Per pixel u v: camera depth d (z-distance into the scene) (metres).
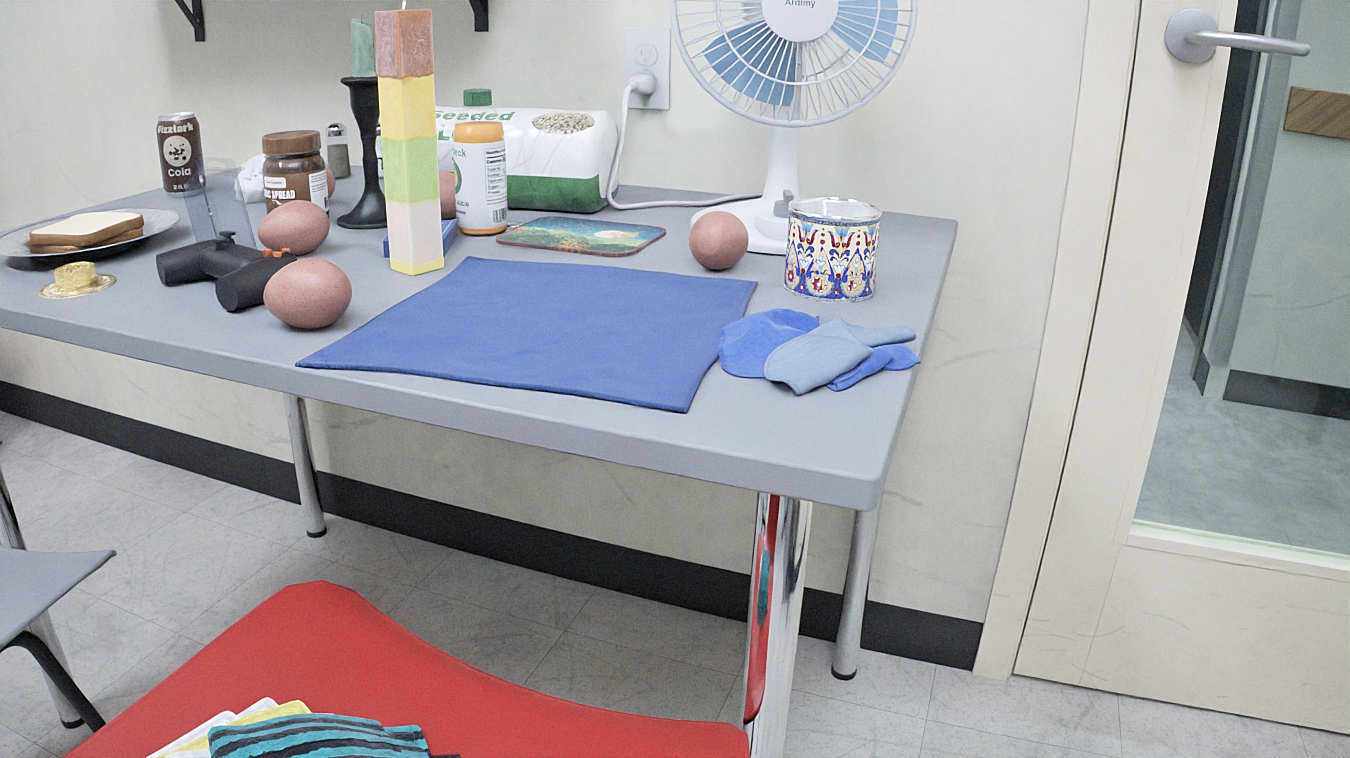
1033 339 1.193
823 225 0.800
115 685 1.305
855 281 0.820
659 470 0.575
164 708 0.664
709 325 0.753
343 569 1.643
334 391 0.654
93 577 1.564
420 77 0.821
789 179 1.023
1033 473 1.248
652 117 1.275
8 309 0.789
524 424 0.600
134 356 0.733
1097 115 1.050
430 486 1.689
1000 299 1.191
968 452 1.286
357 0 1.373
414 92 0.821
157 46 1.558
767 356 0.687
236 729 0.609
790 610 0.647
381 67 0.819
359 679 0.734
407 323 0.748
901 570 1.395
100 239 0.950
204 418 1.874
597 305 0.798
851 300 0.826
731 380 0.654
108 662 1.352
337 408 1.707
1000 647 1.367
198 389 1.848
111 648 1.385
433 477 1.678
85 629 1.424
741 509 1.459
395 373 0.654
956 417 1.273
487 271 0.890
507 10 1.291
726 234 0.875
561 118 1.108
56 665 0.834
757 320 0.712
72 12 1.610
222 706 0.681
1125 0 0.988
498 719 0.706
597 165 1.106
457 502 1.678
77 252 0.900
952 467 1.303
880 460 0.544
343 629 0.784
